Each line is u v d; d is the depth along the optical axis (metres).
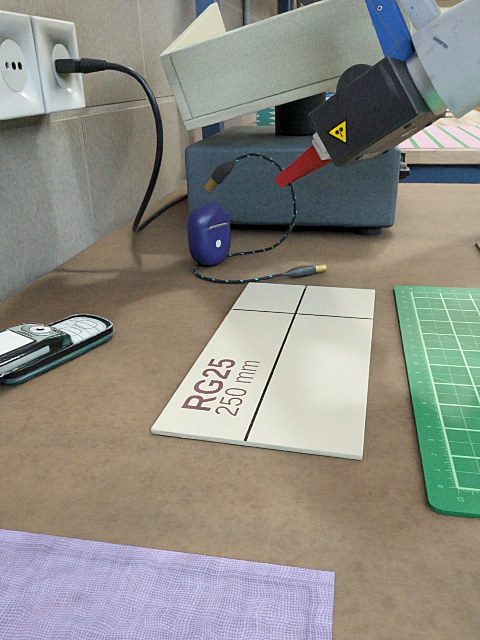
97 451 0.308
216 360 0.395
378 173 0.651
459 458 0.291
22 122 0.572
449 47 0.405
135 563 0.236
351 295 0.503
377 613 0.212
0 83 0.462
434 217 0.773
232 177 0.684
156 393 0.363
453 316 0.458
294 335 0.430
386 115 0.415
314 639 0.202
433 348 0.406
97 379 0.382
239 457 0.301
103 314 0.486
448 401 0.341
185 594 0.221
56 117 0.637
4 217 0.551
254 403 0.343
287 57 0.586
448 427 0.317
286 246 0.662
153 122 0.943
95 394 0.364
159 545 0.246
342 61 0.583
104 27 0.744
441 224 0.737
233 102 0.621
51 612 0.215
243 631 0.206
